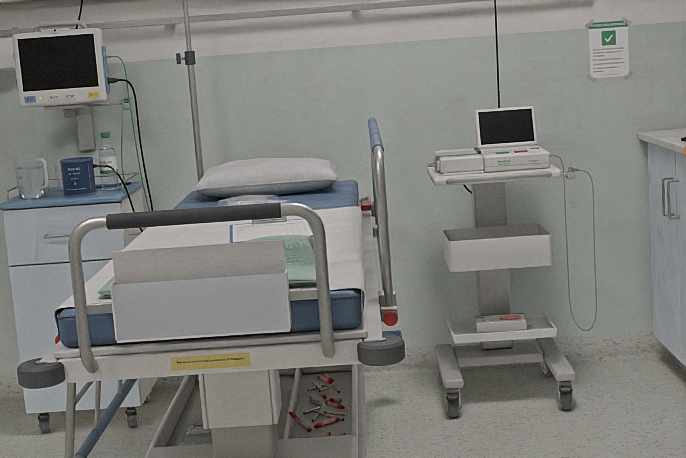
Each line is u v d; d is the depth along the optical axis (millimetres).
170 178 4633
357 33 4534
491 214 4373
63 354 2405
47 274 4180
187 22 4297
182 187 4638
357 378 3710
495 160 4091
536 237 4121
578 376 4519
